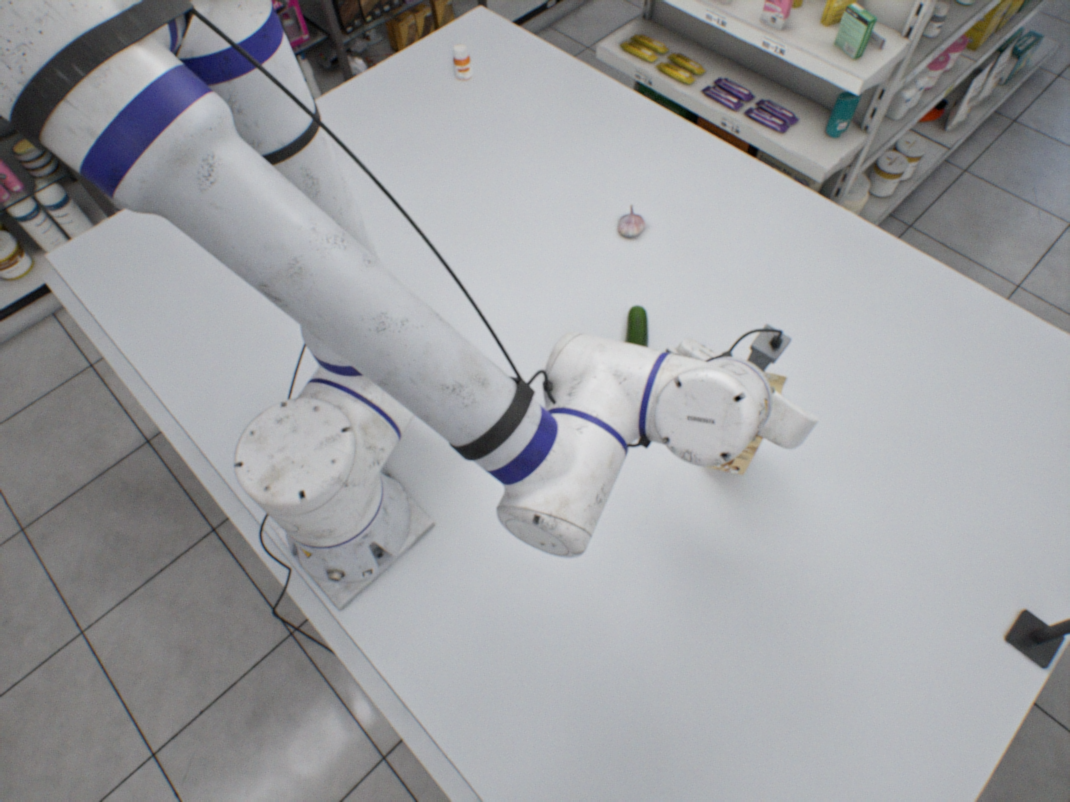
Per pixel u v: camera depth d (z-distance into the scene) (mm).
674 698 991
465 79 1769
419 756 966
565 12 3292
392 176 1592
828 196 1888
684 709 982
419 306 599
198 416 1269
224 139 510
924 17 1421
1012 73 2652
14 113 457
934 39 1855
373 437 945
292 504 855
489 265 1437
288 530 949
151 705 1747
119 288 1441
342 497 903
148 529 1999
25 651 1829
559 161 1598
